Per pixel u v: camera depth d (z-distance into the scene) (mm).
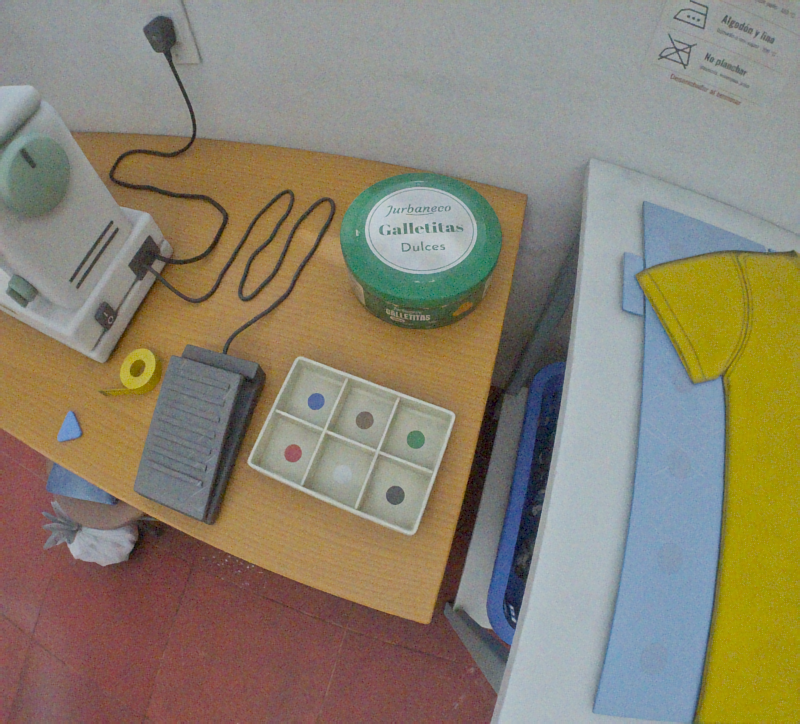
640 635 267
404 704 911
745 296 385
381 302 446
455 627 731
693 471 317
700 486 312
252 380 421
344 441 406
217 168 593
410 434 426
